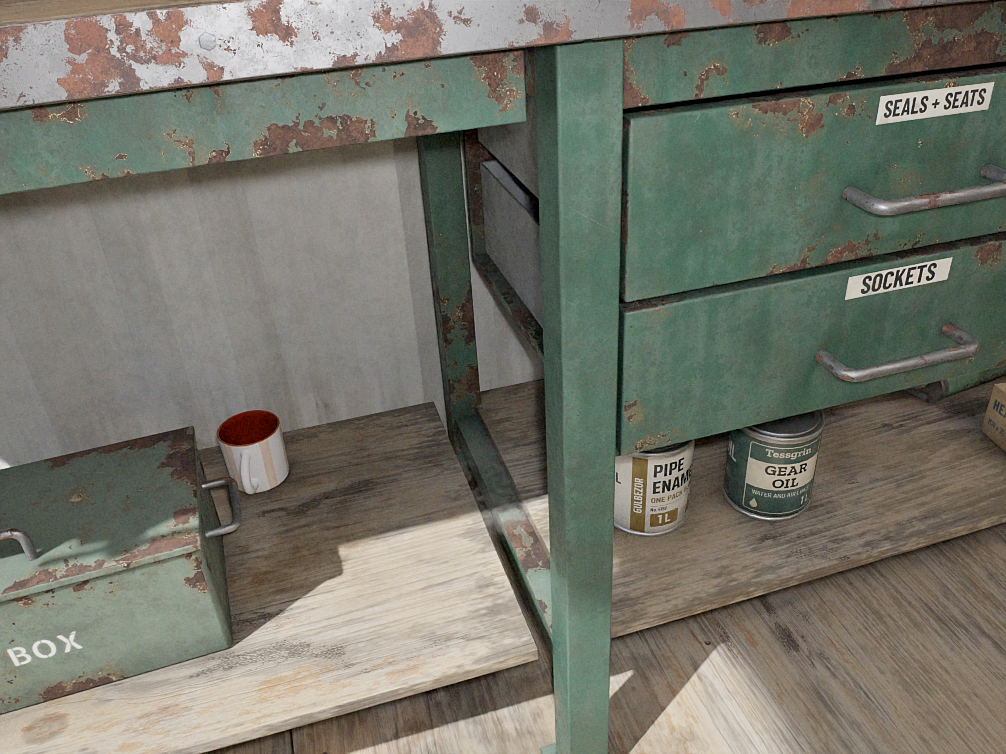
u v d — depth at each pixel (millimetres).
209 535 901
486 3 479
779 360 737
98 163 500
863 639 1155
